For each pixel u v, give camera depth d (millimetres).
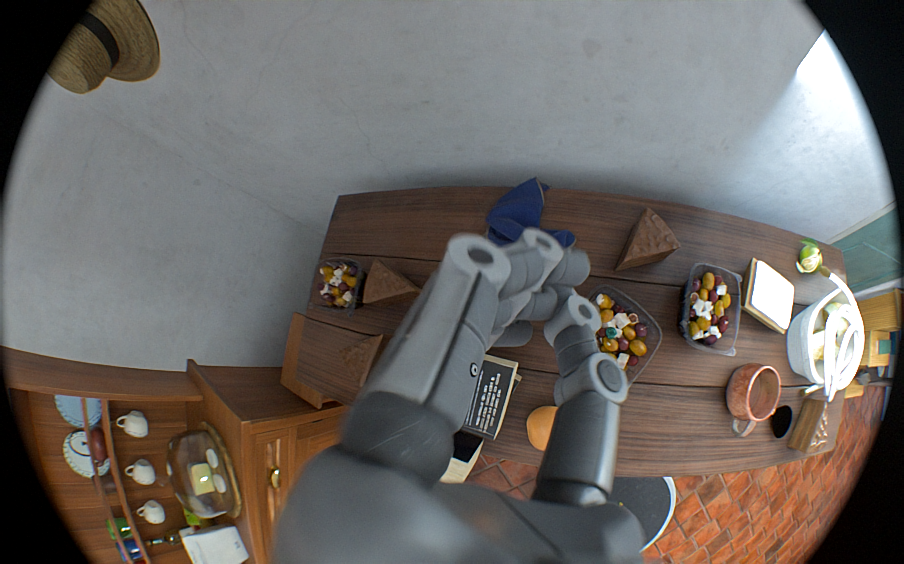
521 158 497
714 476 630
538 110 358
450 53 280
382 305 491
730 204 369
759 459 183
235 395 629
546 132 404
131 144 354
